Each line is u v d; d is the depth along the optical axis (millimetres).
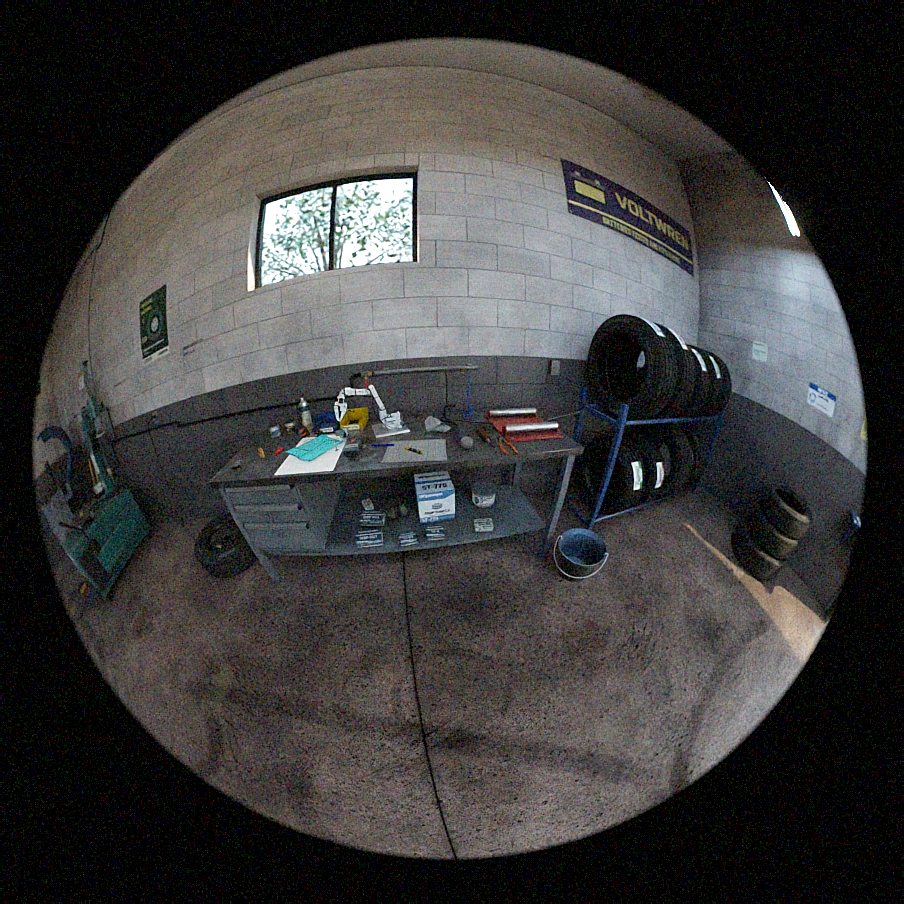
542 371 1733
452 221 1170
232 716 389
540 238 1280
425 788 321
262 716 478
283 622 1045
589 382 1721
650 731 350
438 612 1233
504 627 1126
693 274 1445
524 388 1770
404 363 1554
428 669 915
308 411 1400
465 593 1351
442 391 1680
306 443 1256
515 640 1046
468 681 852
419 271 1304
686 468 1496
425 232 1185
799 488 676
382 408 1317
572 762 362
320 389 1517
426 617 1202
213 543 1299
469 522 1636
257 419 1498
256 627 958
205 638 740
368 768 388
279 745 364
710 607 835
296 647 921
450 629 1132
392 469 1026
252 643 853
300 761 323
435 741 560
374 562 1562
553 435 1267
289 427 1383
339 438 1309
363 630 1098
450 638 1081
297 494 1036
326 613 1164
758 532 890
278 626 1011
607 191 1054
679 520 1658
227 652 732
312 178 823
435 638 1082
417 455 1112
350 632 1075
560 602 1227
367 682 820
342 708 663
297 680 743
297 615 1112
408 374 1590
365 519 1574
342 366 1483
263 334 1264
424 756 483
